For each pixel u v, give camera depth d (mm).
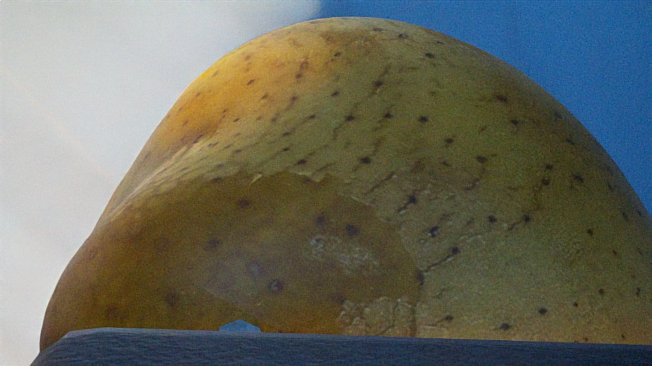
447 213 174
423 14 235
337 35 192
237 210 172
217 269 169
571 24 236
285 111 182
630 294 181
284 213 171
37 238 229
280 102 184
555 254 176
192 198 175
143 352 60
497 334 171
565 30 236
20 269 229
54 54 233
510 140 183
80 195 230
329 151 176
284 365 59
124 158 231
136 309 170
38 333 228
